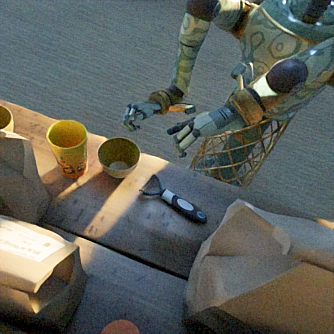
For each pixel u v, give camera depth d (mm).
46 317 377
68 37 2265
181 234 629
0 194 447
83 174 676
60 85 1945
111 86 2024
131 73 2144
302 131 2059
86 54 2184
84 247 580
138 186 683
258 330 358
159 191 660
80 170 651
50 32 2260
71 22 2385
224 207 687
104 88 2000
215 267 404
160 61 2289
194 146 1818
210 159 1544
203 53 2449
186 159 1745
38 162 680
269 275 345
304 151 1944
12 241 351
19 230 374
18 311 328
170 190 691
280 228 251
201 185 714
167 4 2824
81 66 2094
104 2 2649
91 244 586
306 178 1806
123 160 711
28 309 315
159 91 707
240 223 422
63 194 641
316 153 1949
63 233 590
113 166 701
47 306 346
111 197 655
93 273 555
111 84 2037
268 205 711
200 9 583
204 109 2041
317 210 1677
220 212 677
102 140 748
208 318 450
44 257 335
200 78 2243
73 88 1949
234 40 2641
